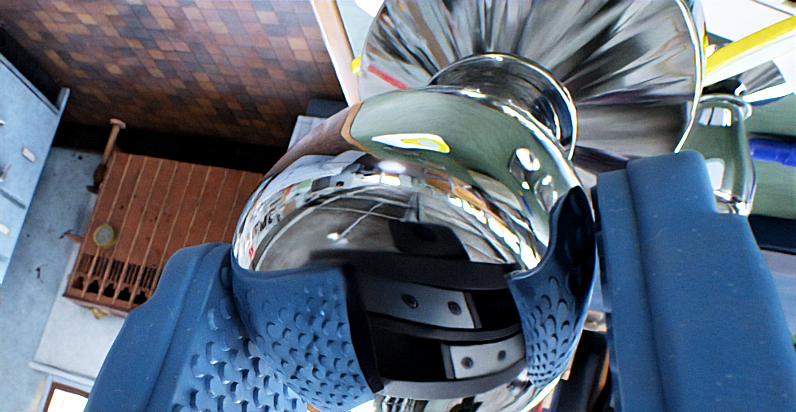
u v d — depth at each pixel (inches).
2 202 107.34
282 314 3.99
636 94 5.05
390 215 3.39
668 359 2.73
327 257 3.63
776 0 10.67
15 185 108.88
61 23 96.37
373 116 3.65
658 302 2.90
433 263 3.38
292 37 82.90
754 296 2.76
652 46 4.90
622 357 2.85
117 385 3.97
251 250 3.94
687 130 5.17
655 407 2.67
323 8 17.62
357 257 3.54
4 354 123.19
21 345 122.35
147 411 3.79
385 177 3.38
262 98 98.50
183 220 109.58
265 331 4.16
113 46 97.83
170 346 4.05
